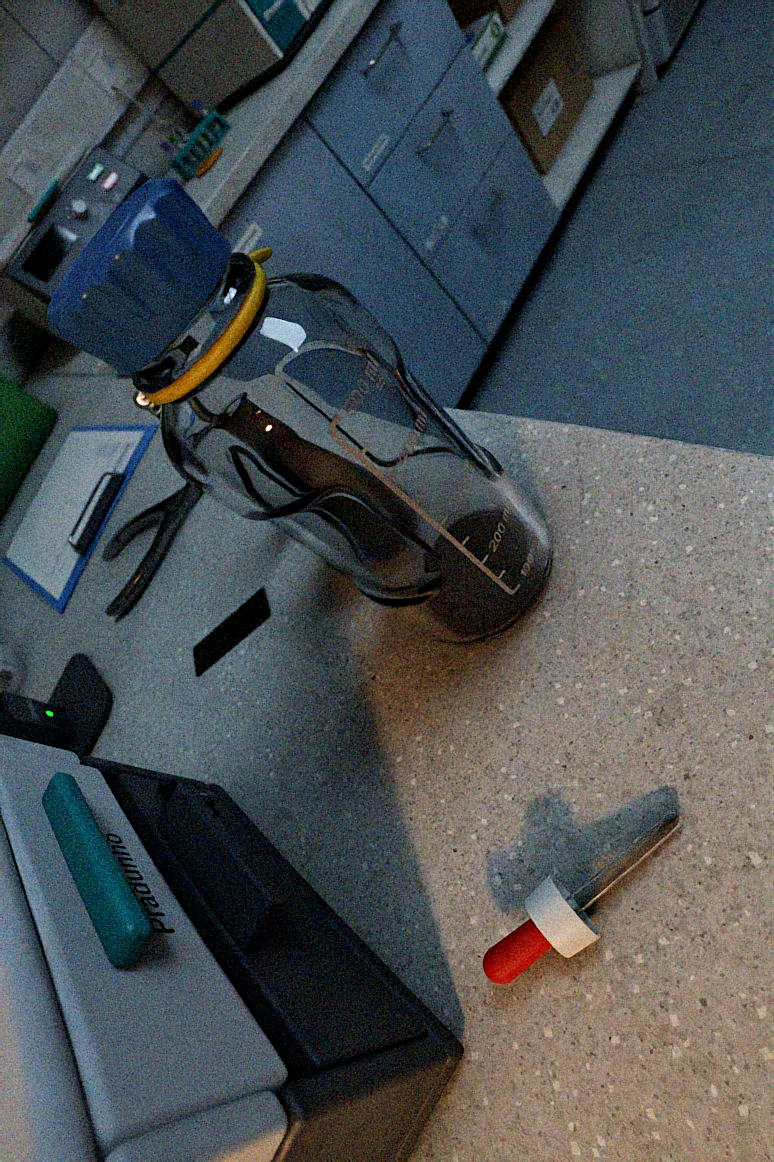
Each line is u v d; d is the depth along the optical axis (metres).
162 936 0.181
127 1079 0.126
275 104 1.021
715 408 1.216
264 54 1.101
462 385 1.543
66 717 0.491
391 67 1.141
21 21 1.153
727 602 0.220
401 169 1.233
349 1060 0.170
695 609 0.226
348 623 0.340
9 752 0.239
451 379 1.512
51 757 0.260
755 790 0.188
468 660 0.282
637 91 1.795
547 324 1.631
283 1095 0.146
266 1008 0.179
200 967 0.176
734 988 0.168
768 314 1.219
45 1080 0.117
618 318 1.481
